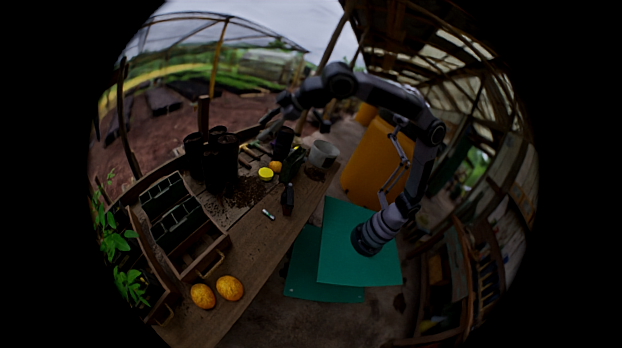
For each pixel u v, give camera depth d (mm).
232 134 480
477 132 2762
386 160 1281
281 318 565
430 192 2694
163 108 1527
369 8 971
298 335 486
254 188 558
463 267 443
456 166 2122
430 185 2631
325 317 637
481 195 869
